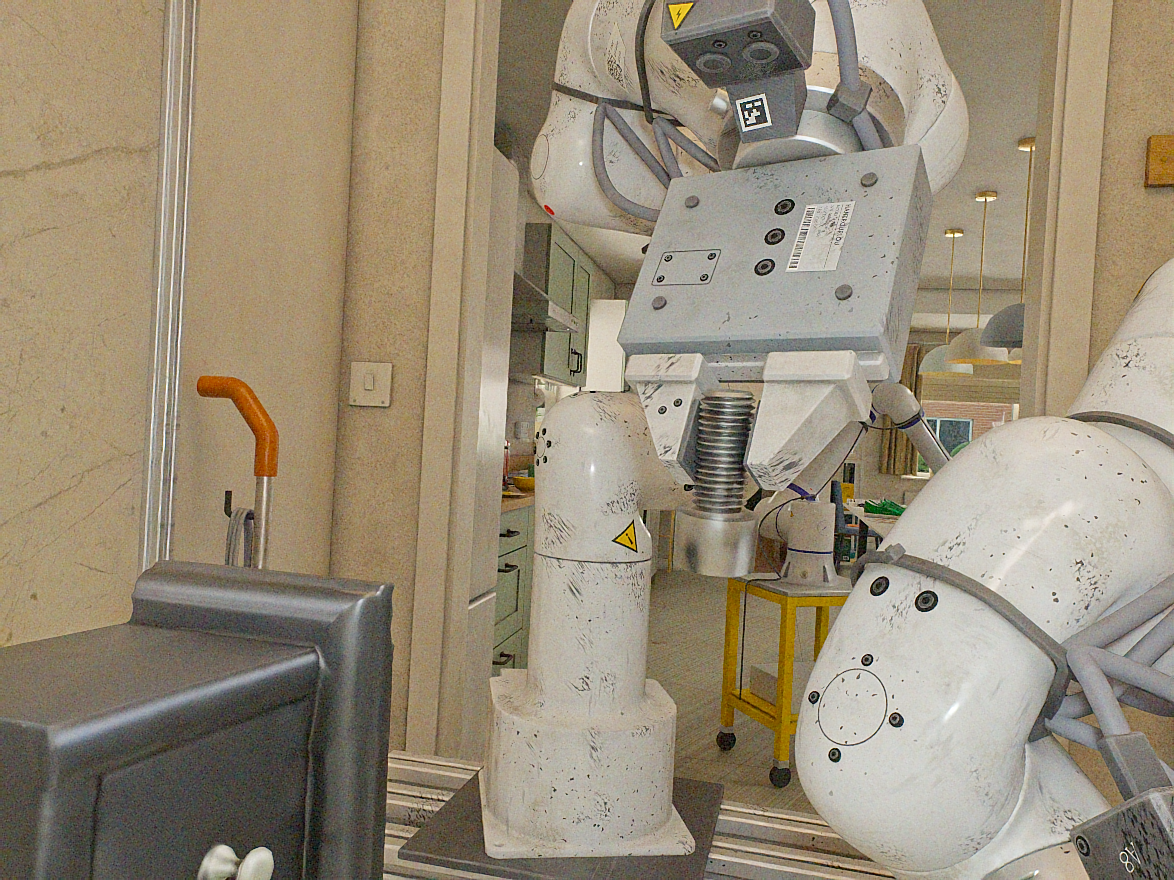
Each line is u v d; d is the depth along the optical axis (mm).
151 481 768
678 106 491
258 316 1484
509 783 558
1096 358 1499
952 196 4622
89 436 709
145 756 242
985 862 287
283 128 1530
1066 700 292
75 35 679
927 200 351
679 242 371
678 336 344
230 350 1414
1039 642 276
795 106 340
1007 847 286
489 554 2397
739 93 347
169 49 765
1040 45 2900
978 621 288
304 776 303
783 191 358
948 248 5790
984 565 297
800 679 3086
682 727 3497
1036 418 329
